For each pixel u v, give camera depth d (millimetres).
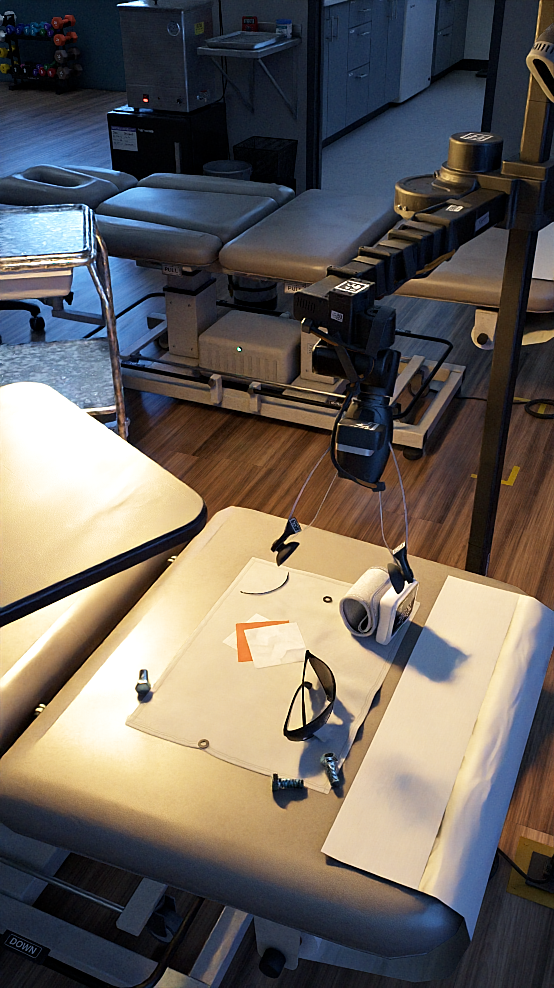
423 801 1076
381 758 1129
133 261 4377
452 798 1080
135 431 3011
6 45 8213
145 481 968
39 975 1508
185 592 1403
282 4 4772
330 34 5732
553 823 1746
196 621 1345
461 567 2402
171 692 1225
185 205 2975
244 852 1028
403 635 1316
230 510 1590
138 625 1342
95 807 1080
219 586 1412
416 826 1047
